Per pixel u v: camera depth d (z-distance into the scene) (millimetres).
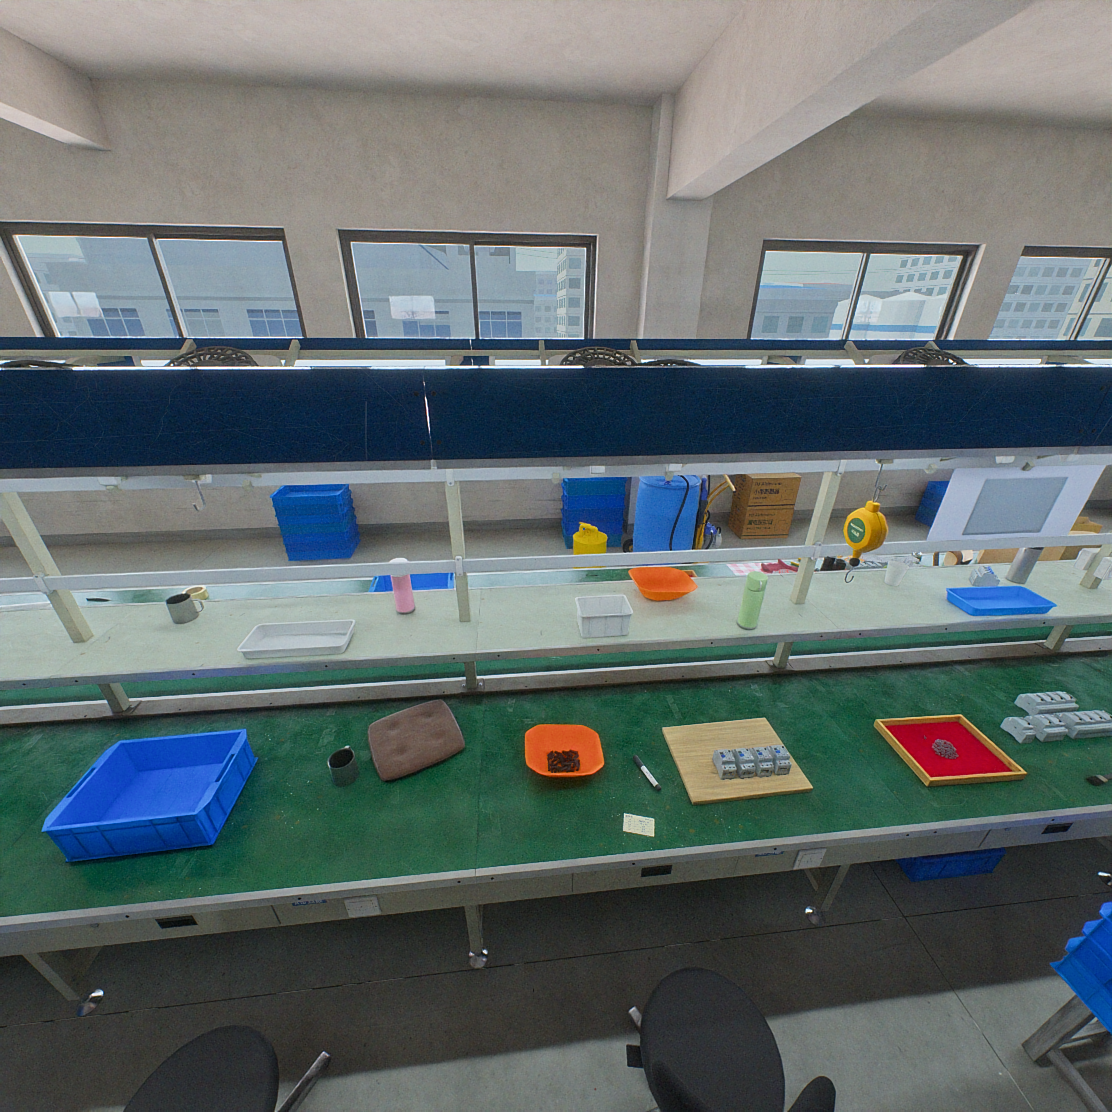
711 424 878
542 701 1863
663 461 903
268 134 3573
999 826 1436
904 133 3976
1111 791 1521
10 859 1310
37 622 1735
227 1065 1129
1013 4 1434
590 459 886
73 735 1697
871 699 1884
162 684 1935
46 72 3029
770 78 2307
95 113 3388
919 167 4098
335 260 3972
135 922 1246
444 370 790
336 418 806
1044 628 2327
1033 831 1505
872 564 2778
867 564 2792
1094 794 1511
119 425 777
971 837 1487
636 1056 1236
